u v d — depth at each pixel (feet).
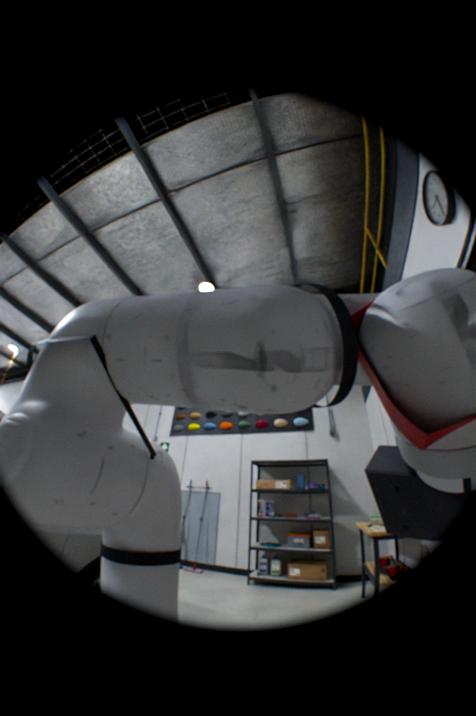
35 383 0.437
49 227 12.703
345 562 9.877
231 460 14.305
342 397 0.401
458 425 0.317
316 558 10.367
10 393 27.139
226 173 10.735
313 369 0.355
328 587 8.859
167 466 0.669
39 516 0.326
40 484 0.324
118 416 0.524
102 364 0.439
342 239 13.555
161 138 9.369
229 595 8.108
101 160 10.076
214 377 0.396
